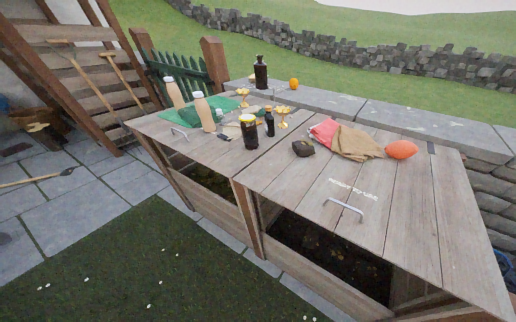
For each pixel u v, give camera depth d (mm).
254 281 1056
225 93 1251
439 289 539
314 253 977
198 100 702
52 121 2068
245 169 613
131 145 2095
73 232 1233
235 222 1006
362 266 893
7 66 2005
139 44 1594
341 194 543
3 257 1087
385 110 1064
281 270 1110
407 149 655
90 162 1819
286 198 519
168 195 1533
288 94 1214
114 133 1804
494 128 940
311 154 681
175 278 1048
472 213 511
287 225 1105
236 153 685
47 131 1906
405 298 698
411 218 486
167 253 1157
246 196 648
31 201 1414
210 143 731
